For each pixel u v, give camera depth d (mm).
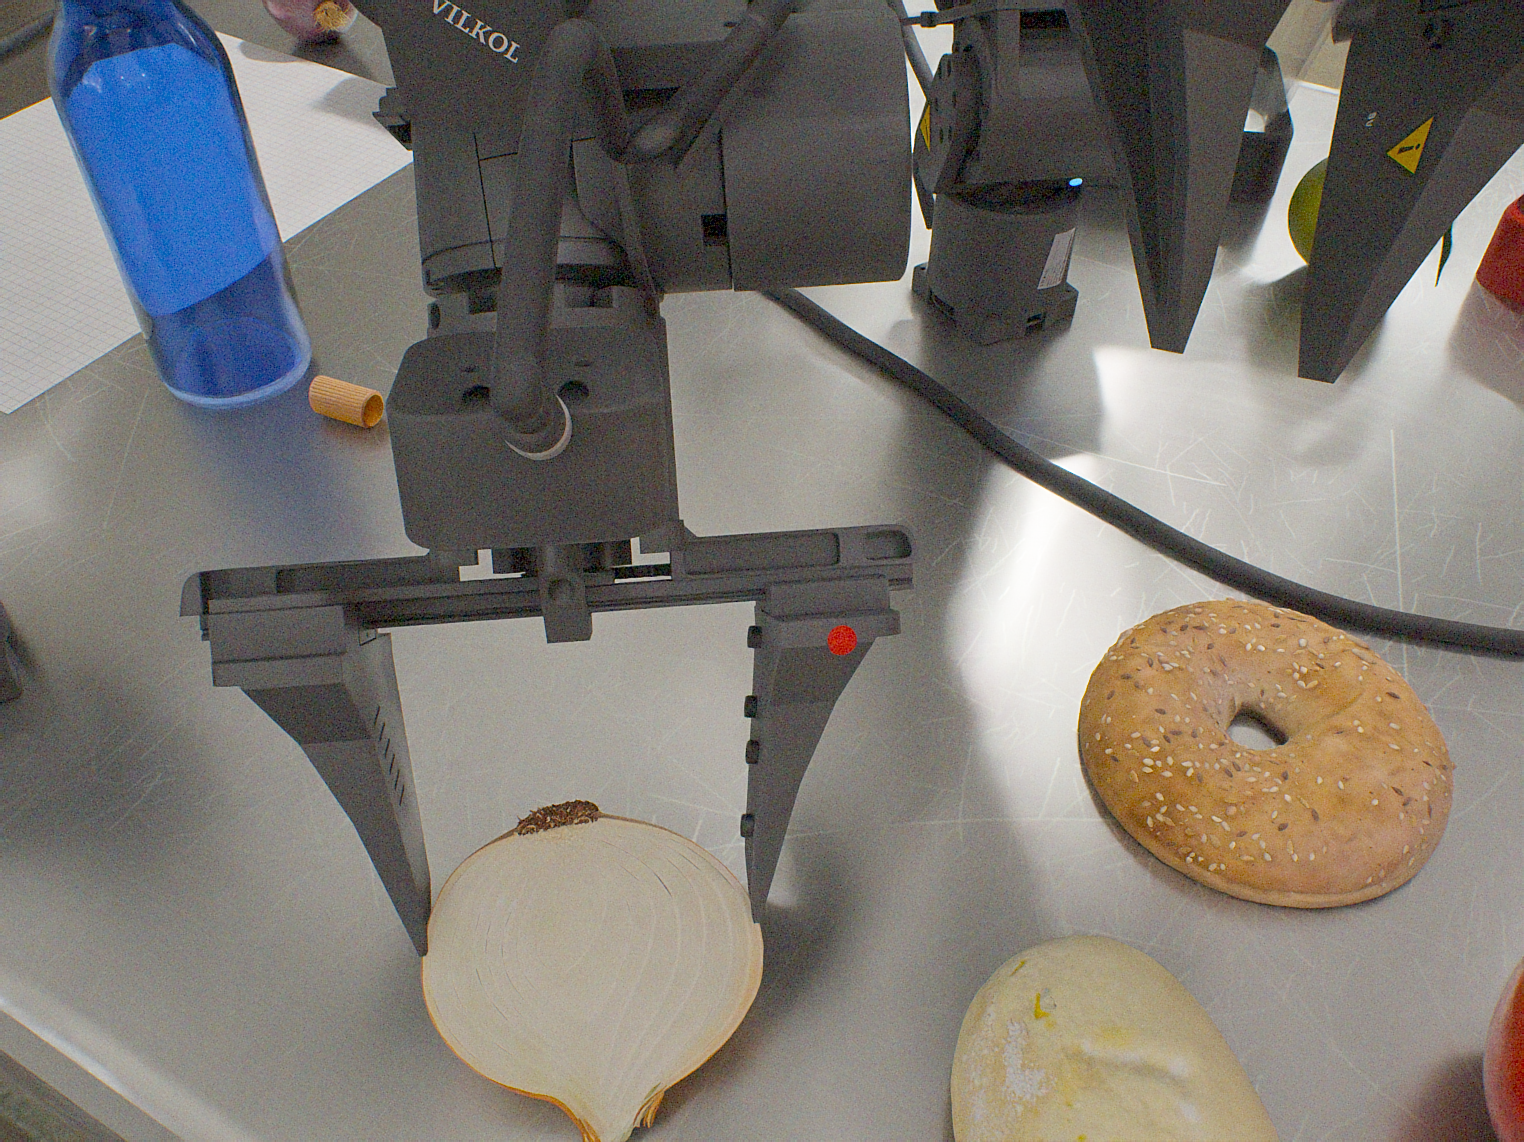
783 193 288
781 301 588
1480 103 249
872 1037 349
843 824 395
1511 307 596
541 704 425
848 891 379
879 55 286
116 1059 341
